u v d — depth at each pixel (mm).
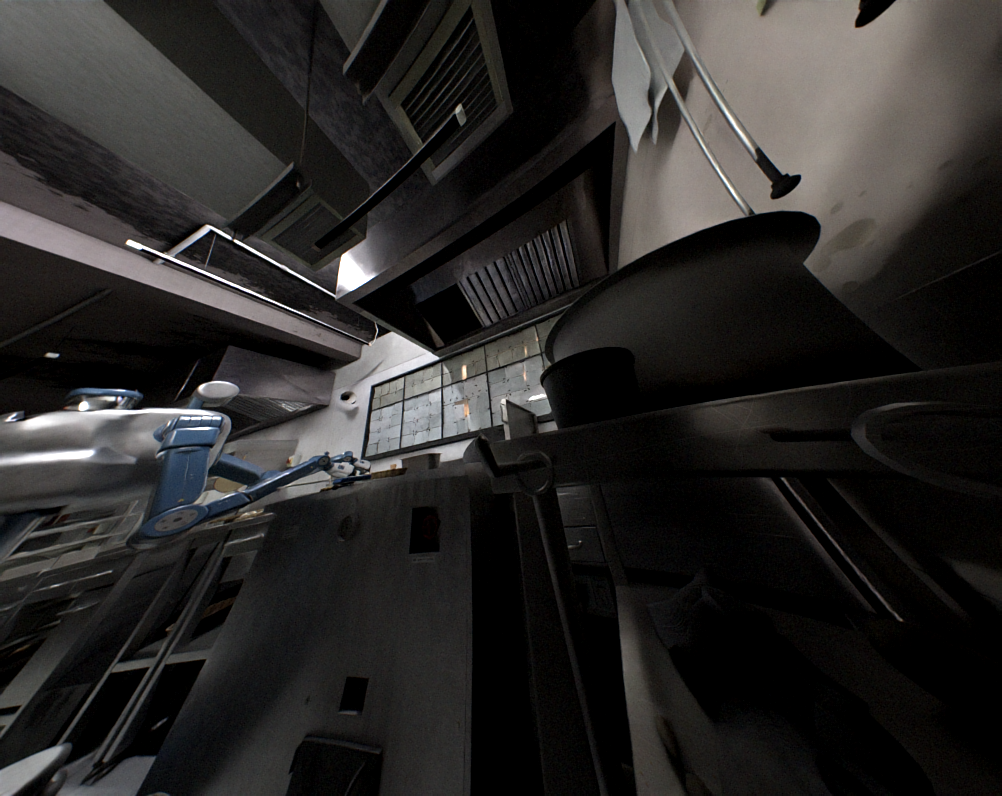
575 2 1192
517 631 864
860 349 264
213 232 1827
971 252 330
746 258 311
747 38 515
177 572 1754
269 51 1230
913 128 349
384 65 848
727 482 712
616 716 766
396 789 662
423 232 1302
